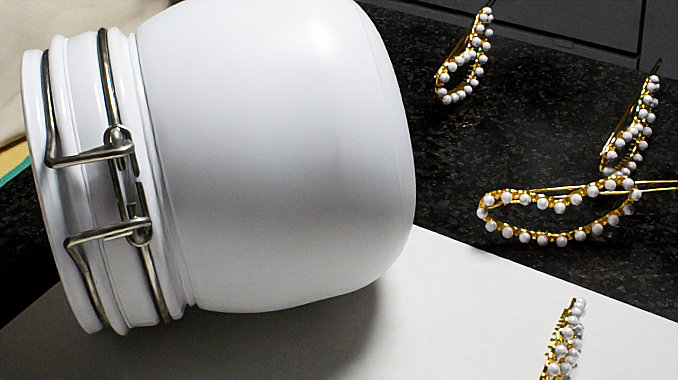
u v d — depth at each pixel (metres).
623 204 0.433
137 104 0.360
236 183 0.351
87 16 0.555
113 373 0.398
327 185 0.355
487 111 0.508
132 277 0.361
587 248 0.436
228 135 0.350
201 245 0.359
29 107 0.357
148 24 0.381
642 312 0.409
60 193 0.353
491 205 0.430
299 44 0.359
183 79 0.356
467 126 0.500
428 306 0.416
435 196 0.464
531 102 0.512
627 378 0.385
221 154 0.350
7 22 0.553
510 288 0.421
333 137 0.353
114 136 0.341
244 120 0.350
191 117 0.352
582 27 1.778
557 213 0.453
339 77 0.356
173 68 0.358
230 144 0.350
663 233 0.441
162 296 0.371
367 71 0.362
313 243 0.362
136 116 0.357
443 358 0.397
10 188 0.481
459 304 0.416
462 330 0.406
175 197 0.354
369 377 0.392
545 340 0.401
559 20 1.792
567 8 1.774
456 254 0.437
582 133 0.492
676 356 0.392
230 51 0.358
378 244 0.372
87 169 0.350
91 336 0.412
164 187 0.356
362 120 0.356
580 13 1.767
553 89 0.519
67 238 0.339
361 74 0.360
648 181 0.430
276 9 0.368
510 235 0.435
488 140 0.491
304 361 0.399
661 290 0.417
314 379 0.392
